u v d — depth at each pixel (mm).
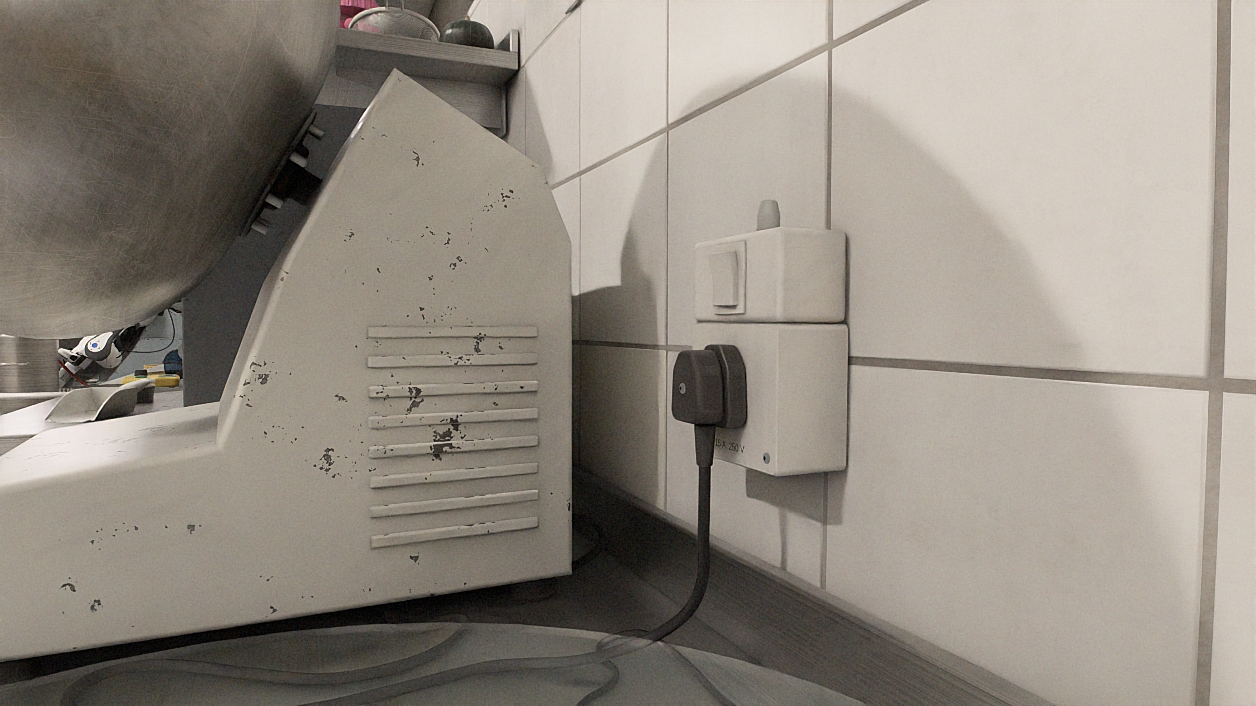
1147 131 265
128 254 460
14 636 419
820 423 404
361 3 1134
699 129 558
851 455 411
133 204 437
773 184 474
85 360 3268
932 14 354
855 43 403
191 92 428
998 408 325
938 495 356
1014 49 314
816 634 416
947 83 347
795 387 397
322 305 489
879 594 392
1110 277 278
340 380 496
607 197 721
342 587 501
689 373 415
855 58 403
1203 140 248
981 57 329
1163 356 261
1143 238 267
